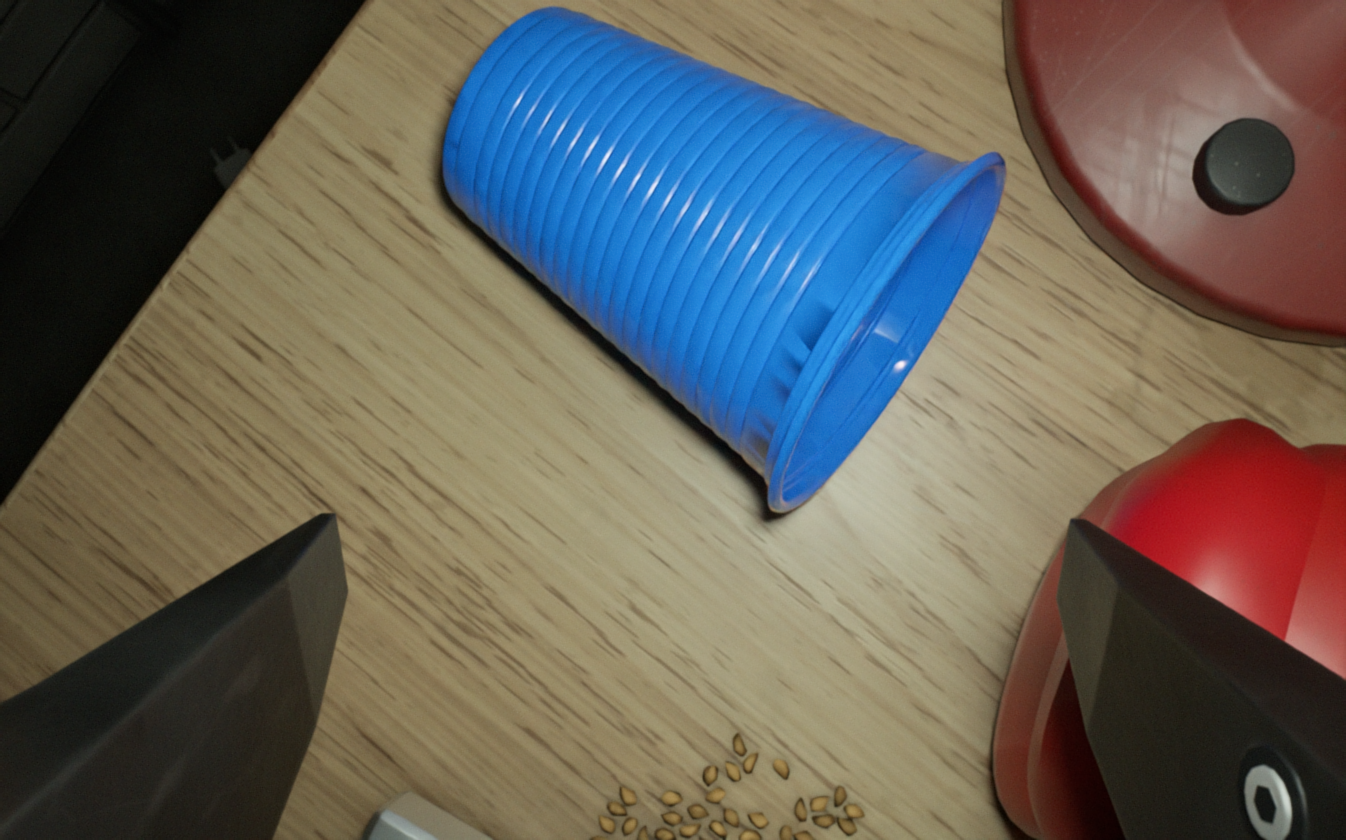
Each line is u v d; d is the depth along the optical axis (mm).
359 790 245
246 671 104
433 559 246
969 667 234
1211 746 95
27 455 1045
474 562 245
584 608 243
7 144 993
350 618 247
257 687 106
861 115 243
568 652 242
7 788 78
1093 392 235
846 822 233
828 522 239
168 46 1054
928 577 236
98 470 255
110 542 254
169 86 1051
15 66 946
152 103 1052
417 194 251
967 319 238
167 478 253
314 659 118
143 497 254
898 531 237
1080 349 235
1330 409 230
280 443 251
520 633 244
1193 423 233
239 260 254
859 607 237
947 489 237
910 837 233
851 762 235
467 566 246
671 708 240
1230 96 211
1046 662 195
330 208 253
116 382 256
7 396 1050
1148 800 106
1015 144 239
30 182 1047
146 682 92
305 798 246
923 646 235
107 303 1045
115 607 253
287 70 1041
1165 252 218
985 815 232
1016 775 200
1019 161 239
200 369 254
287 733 113
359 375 250
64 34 970
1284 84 208
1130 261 226
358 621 247
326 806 246
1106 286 236
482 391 247
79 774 82
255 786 107
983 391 237
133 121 1053
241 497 251
